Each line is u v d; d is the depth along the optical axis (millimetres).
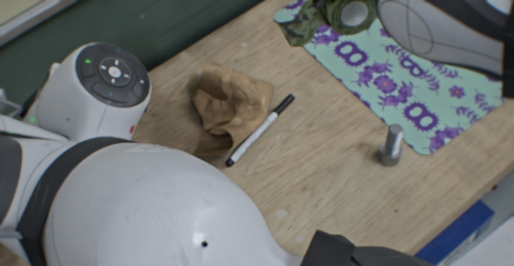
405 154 1117
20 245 502
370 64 1202
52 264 455
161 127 1152
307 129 1144
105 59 699
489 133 1133
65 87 692
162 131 1149
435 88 1175
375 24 1245
